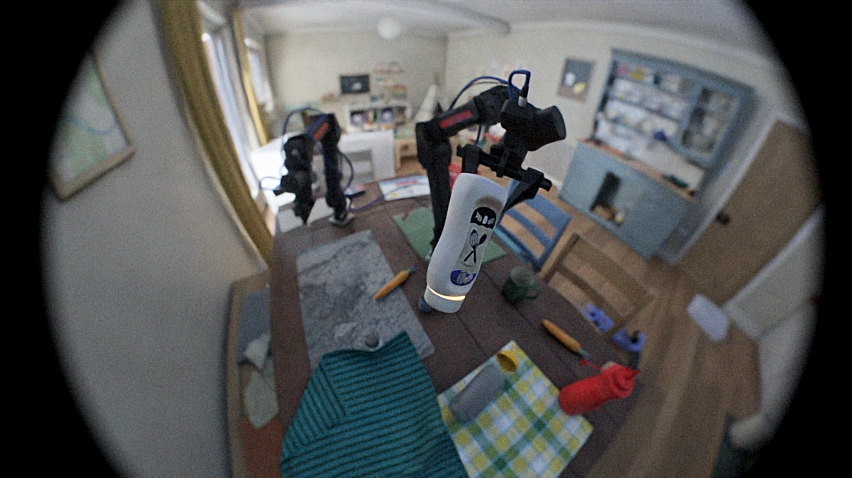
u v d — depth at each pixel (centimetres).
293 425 33.3
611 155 191.0
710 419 62.4
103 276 22.4
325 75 347.9
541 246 199.5
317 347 49.3
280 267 68.7
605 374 30.2
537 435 35.5
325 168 74.6
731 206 111.9
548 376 46.3
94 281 19.5
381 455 32.5
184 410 33.6
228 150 97.4
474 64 371.3
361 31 321.9
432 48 407.9
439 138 49.4
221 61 121.7
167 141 53.7
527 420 38.3
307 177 53.2
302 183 51.0
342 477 27.9
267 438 45.3
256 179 211.8
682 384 87.5
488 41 317.2
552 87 259.6
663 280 166.8
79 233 16.7
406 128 352.0
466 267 28.3
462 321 58.8
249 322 75.5
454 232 26.9
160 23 34.1
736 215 108.5
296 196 57.6
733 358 88.3
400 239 84.1
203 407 41.5
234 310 81.6
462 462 31.7
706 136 108.4
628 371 28.0
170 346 39.5
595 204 245.8
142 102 36.4
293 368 44.2
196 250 68.9
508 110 25.9
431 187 59.5
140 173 39.1
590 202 235.4
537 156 332.3
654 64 124.6
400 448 34.0
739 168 95.9
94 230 21.1
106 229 25.0
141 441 16.3
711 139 105.1
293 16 205.5
